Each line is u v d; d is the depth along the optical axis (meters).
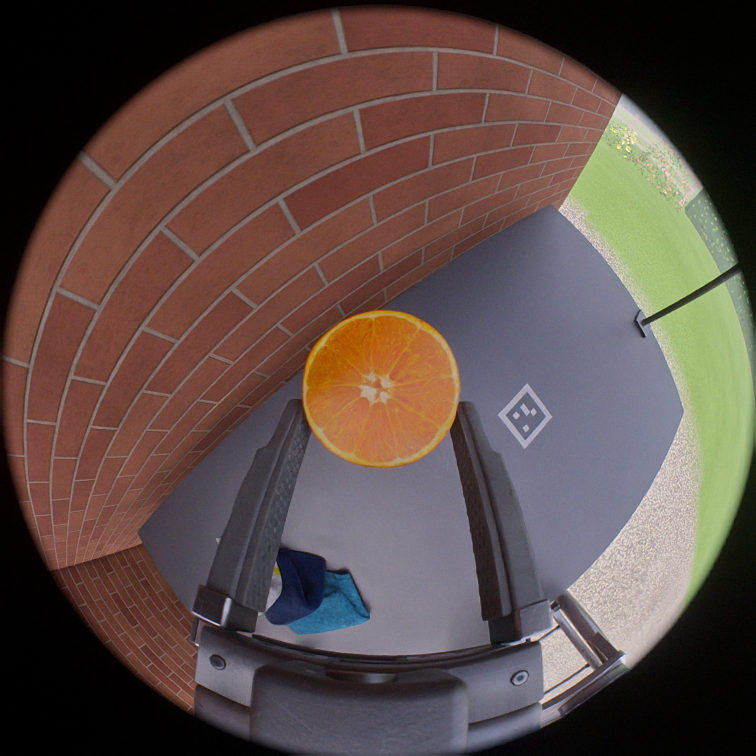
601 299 0.429
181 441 0.503
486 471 0.085
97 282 0.118
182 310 0.253
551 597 0.340
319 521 0.419
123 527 0.547
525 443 0.408
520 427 0.413
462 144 0.264
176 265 0.196
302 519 0.421
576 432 0.399
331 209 0.285
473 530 0.078
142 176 0.083
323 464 0.433
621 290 0.427
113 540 0.533
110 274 0.128
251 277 0.302
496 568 0.054
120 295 0.156
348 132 0.180
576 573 0.342
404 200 0.345
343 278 0.453
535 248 0.460
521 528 0.064
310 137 0.165
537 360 0.427
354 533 0.411
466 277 0.461
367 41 0.058
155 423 0.370
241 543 0.060
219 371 0.422
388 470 0.423
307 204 0.254
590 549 0.349
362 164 0.237
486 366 0.434
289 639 0.372
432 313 0.456
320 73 0.089
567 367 0.418
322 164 0.208
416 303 0.461
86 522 0.292
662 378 0.381
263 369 0.538
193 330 0.296
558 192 0.604
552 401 0.413
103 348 0.174
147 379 0.281
